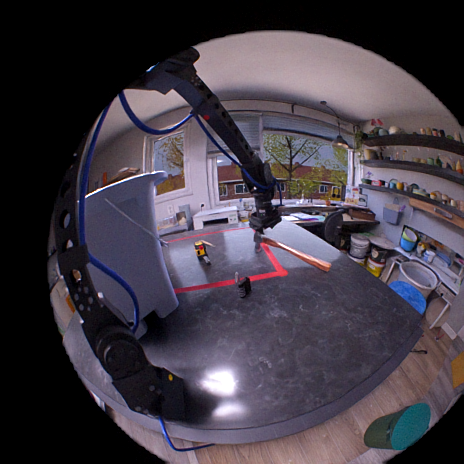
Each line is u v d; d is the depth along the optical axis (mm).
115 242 141
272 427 103
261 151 1428
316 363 204
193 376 167
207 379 168
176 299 317
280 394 156
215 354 217
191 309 316
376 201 1625
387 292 348
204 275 457
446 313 620
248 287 375
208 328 271
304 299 357
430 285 749
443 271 750
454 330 461
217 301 350
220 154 1259
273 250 624
